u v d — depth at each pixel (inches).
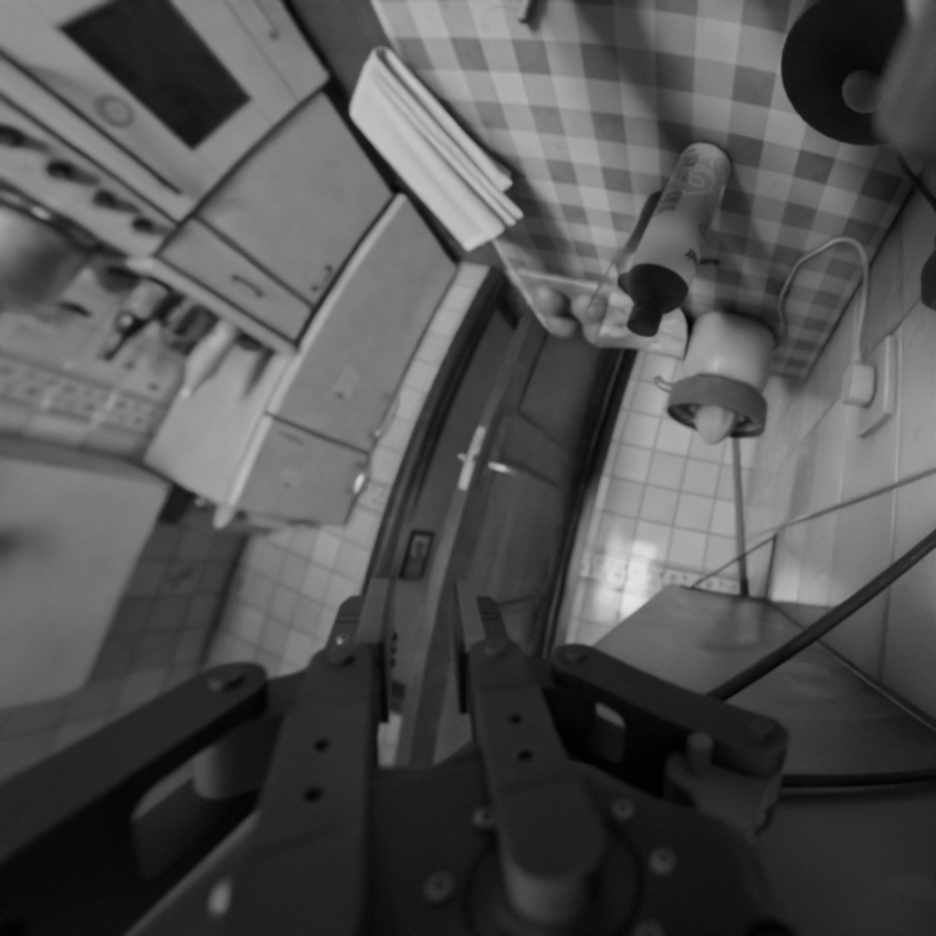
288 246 33.57
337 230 40.68
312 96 30.43
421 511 65.10
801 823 3.50
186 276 22.08
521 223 19.58
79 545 16.00
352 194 41.54
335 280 43.22
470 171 14.09
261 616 37.89
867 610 11.80
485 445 32.99
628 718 2.73
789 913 2.13
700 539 63.33
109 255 17.06
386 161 47.42
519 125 13.94
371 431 53.39
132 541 20.88
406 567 60.16
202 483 27.97
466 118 13.41
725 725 2.73
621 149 15.16
